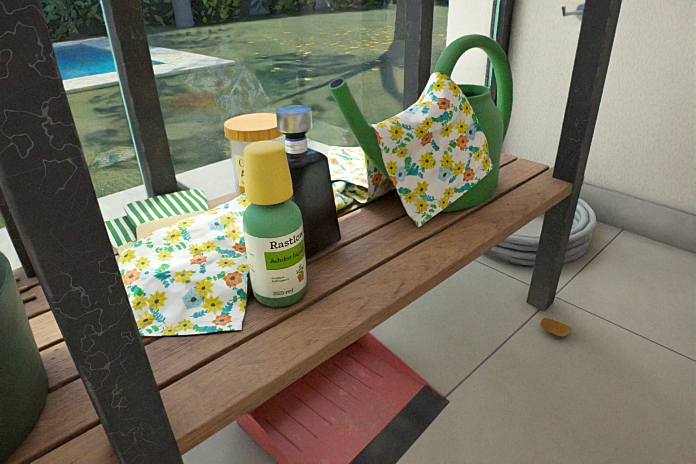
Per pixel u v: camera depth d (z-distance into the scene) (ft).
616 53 3.382
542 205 2.263
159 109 2.135
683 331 2.677
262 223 1.438
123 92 2.084
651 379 2.370
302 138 1.699
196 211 2.106
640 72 3.307
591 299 2.978
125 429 1.016
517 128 4.208
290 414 2.242
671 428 2.103
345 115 1.766
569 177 2.465
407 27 2.911
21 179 0.715
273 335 1.480
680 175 3.341
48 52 0.681
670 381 2.351
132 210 2.142
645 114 3.379
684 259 3.349
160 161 2.226
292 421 2.210
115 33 1.906
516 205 2.248
